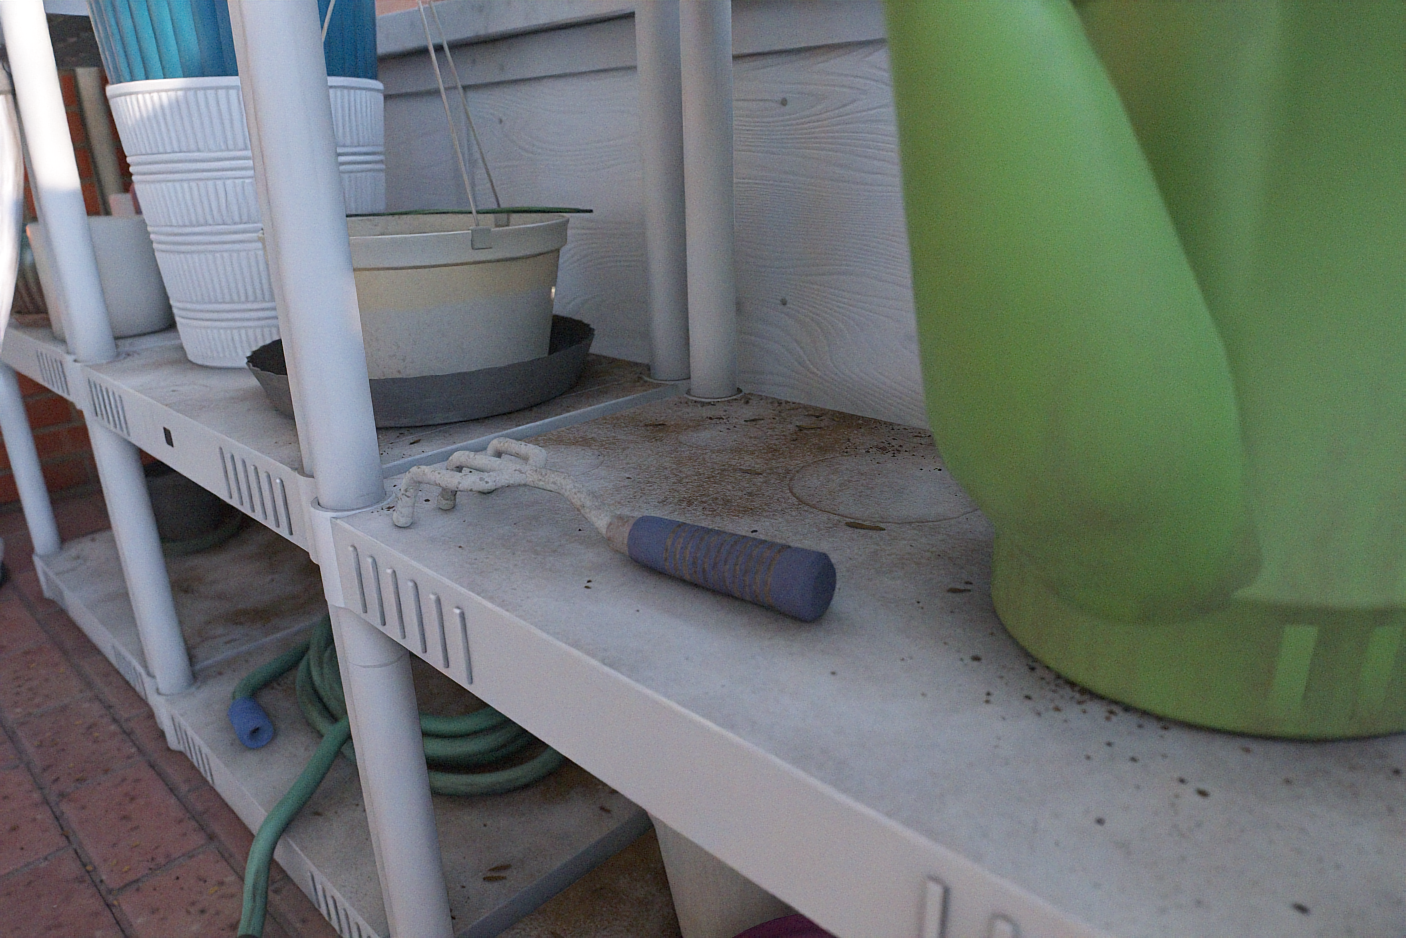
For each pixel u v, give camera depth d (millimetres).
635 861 805
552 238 719
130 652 1166
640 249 943
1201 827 266
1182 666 303
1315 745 299
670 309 773
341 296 493
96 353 940
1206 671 300
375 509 526
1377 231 248
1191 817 270
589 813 866
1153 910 238
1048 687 338
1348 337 257
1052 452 251
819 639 376
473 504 529
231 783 936
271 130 458
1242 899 240
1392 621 282
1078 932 236
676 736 338
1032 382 244
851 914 296
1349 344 258
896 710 327
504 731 927
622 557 456
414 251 644
